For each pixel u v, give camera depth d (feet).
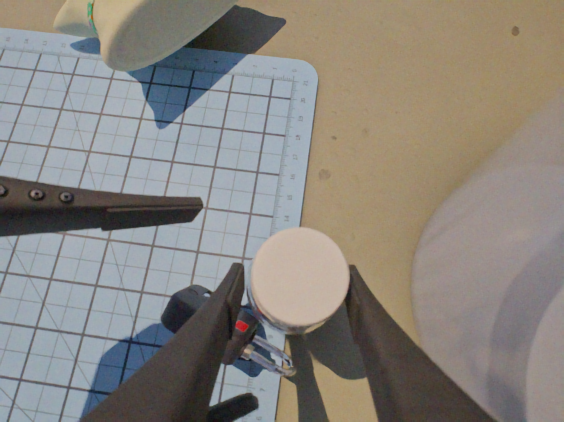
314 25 0.791
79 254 0.655
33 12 0.812
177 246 0.656
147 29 0.611
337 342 0.616
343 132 0.721
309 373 0.604
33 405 0.590
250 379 0.595
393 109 0.733
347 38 0.781
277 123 0.720
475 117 0.726
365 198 0.684
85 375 0.601
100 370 0.602
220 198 0.680
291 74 0.750
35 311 0.629
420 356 0.257
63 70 0.760
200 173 0.694
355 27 0.788
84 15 0.682
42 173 0.698
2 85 0.753
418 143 0.712
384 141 0.715
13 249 0.659
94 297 0.634
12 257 0.655
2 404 0.591
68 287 0.640
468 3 0.801
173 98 0.738
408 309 0.629
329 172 0.699
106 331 0.619
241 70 0.754
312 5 0.806
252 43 0.781
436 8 0.798
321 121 0.728
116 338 0.615
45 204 0.305
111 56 0.595
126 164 0.701
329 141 0.716
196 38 0.786
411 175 0.695
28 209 0.298
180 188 0.686
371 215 0.675
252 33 0.788
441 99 0.738
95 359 0.607
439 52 0.768
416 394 0.220
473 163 0.699
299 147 0.705
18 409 0.588
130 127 0.722
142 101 0.738
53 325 0.623
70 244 0.660
